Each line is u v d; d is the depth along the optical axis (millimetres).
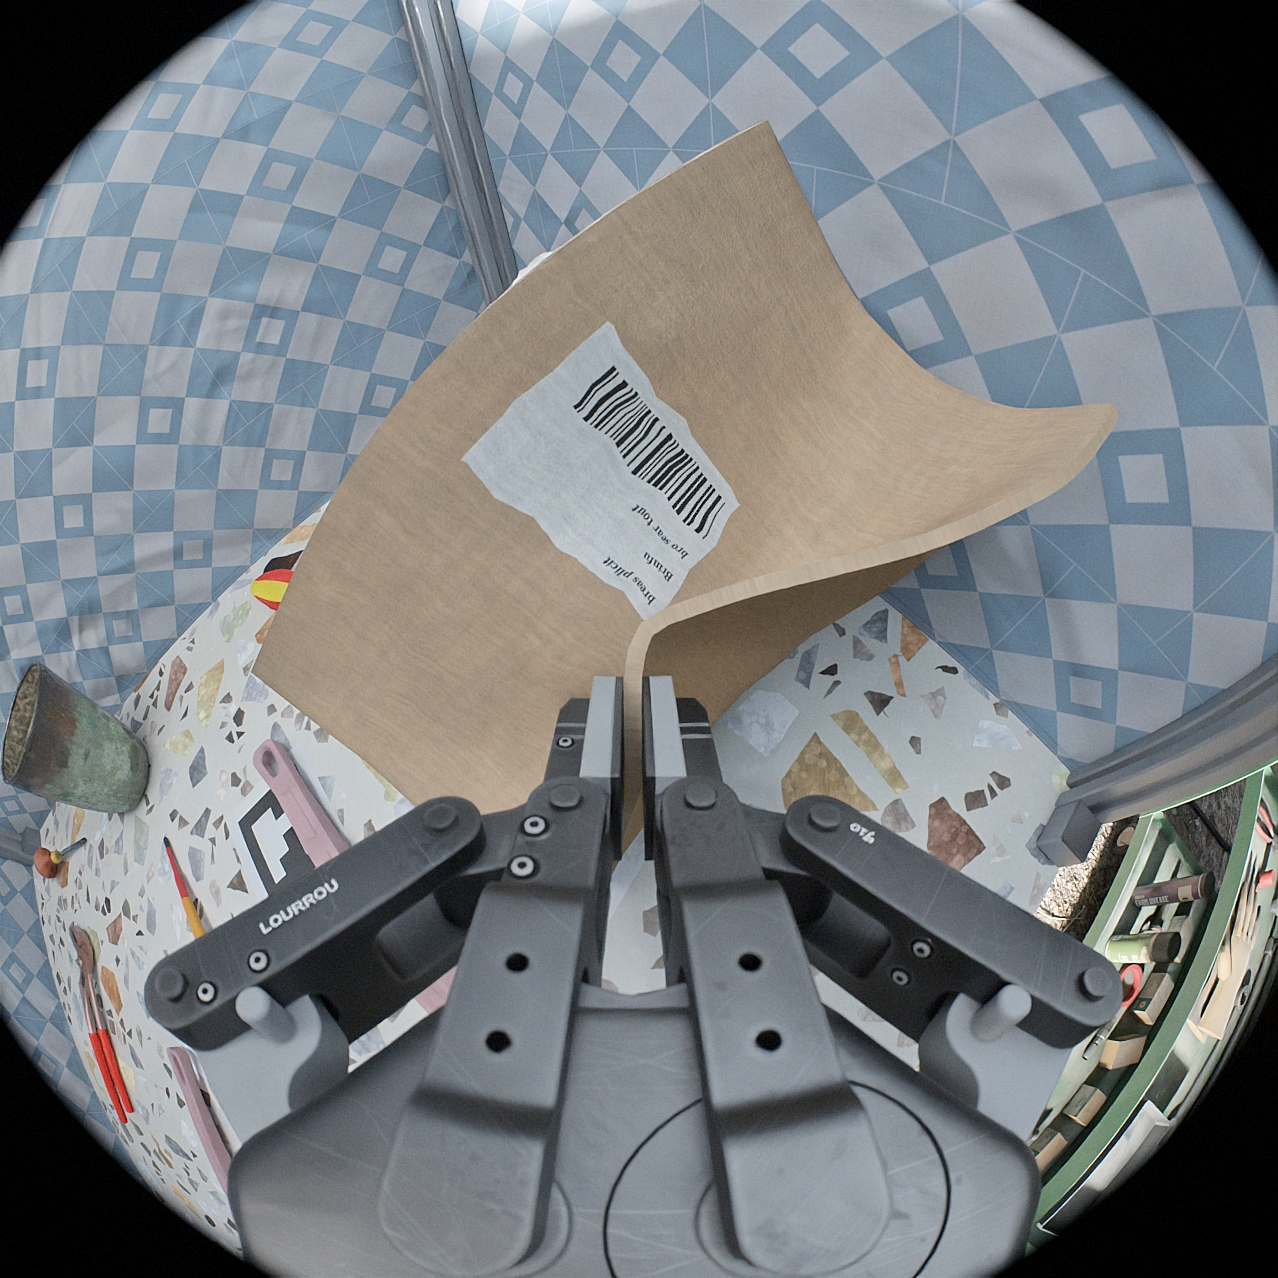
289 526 397
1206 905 470
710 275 112
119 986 183
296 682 157
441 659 153
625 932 222
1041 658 208
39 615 209
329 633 145
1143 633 141
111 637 290
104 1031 145
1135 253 61
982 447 130
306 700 161
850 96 93
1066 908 709
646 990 206
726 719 273
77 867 238
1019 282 108
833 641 289
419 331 364
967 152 83
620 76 141
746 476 153
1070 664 191
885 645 283
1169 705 139
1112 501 129
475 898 64
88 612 258
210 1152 106
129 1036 157
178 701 321
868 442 161
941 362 162
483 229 305
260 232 203
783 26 77
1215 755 103
